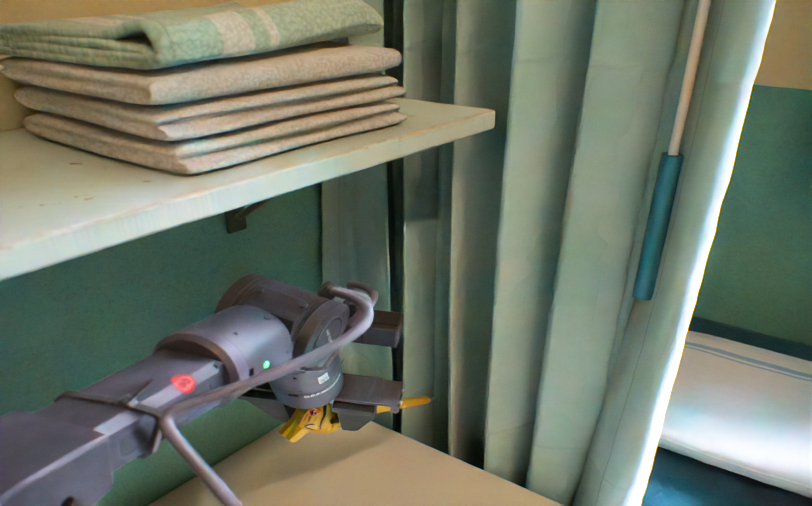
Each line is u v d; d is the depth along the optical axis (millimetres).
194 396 382
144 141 434
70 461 301
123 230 371
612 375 731
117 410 342
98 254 640
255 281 490
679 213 584
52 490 295
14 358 613
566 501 853
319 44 525
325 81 497
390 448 882
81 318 650
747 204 1358
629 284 680
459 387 878
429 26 689
